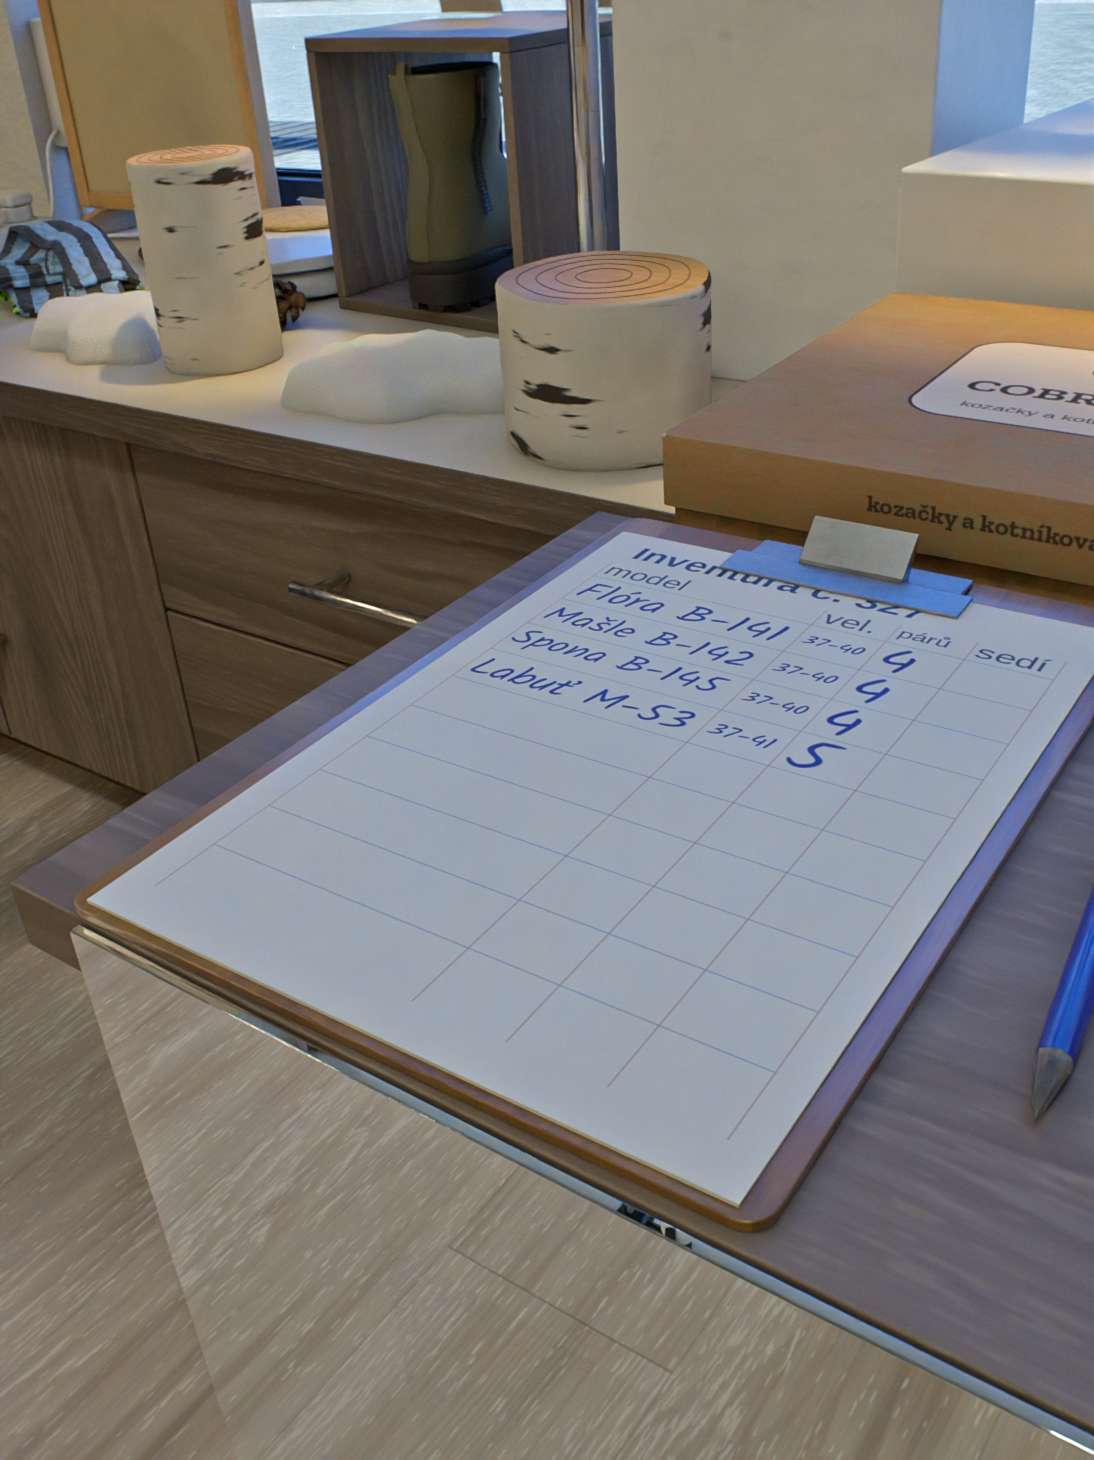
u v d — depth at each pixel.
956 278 0.827
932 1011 0.345
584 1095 0.322
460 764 0.449
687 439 0.627
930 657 0.491
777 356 1.038
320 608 1.121
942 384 0.670
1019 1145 0.307
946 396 0.654
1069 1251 0.282
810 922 0.370
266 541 1.122
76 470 1.231
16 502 1.313
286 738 0.479
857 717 0.459
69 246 1.408
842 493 0.595
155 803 0.448
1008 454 0.586
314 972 0.365
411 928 0.378
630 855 0.401
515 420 0.945
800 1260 0.285
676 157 1.004
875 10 0.887
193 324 1.145
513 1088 0.325
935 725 0.451
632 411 0.895
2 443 1.280
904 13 0.879
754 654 0.500
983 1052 0.332
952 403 0.645
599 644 0.514
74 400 1.146
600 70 1.173
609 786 0.432
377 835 0.417
